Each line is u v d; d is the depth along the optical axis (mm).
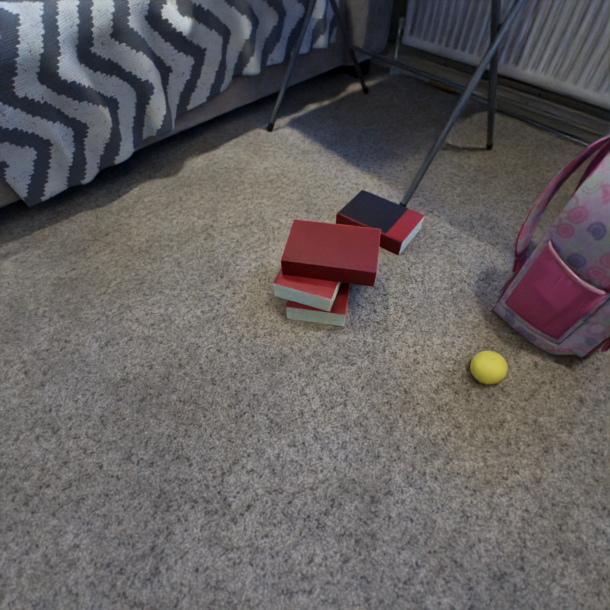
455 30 1249
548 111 1260
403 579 521
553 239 594
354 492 591
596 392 683
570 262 586
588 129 1185
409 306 816
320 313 765
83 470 622
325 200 1055
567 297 599
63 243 973
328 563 535
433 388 697
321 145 1238
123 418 676
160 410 684
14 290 875
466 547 542
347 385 705
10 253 955
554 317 641
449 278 863
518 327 745
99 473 618
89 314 825
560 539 544
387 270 884
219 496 593
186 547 551
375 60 1651
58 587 524
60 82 841
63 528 570
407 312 806
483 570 524
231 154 1218
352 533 557
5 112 825
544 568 523
